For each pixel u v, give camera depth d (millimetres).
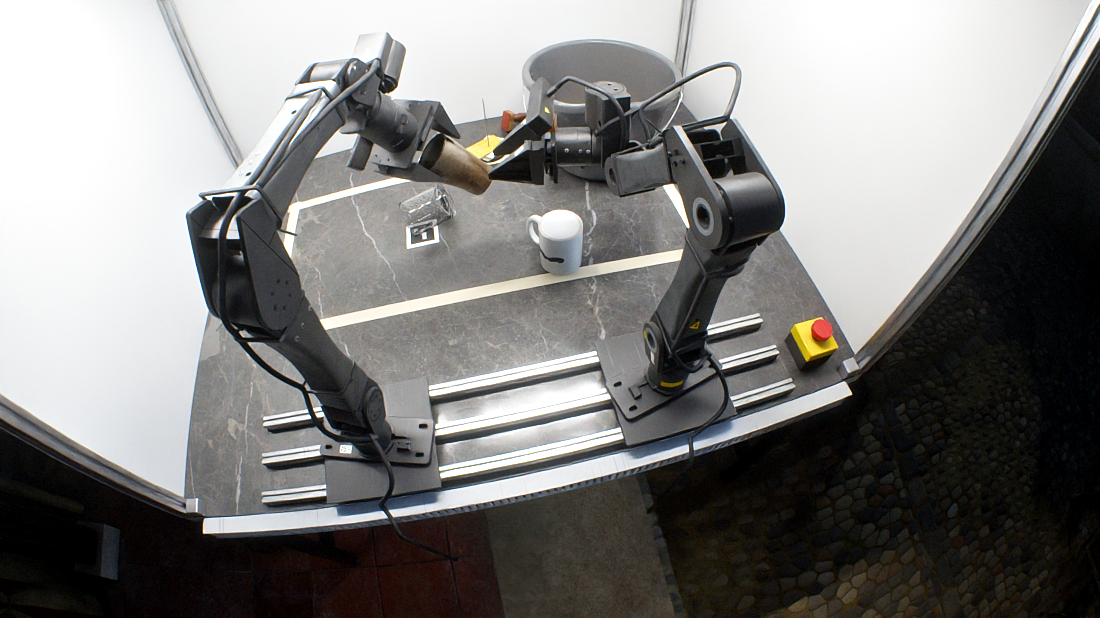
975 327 1706
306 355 450
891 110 546
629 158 564
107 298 542
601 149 659
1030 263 1952
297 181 389
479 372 790
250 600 1192
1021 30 268
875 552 1223
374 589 1255
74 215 461
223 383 782
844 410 1537
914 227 570
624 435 693
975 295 1817
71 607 867
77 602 913
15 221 331
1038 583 970
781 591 1201
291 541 935
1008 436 1371
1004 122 348
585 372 785
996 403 1469
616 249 935
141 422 583
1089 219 1855
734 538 1319
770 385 734
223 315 356
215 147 963
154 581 1169
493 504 705
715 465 1463
